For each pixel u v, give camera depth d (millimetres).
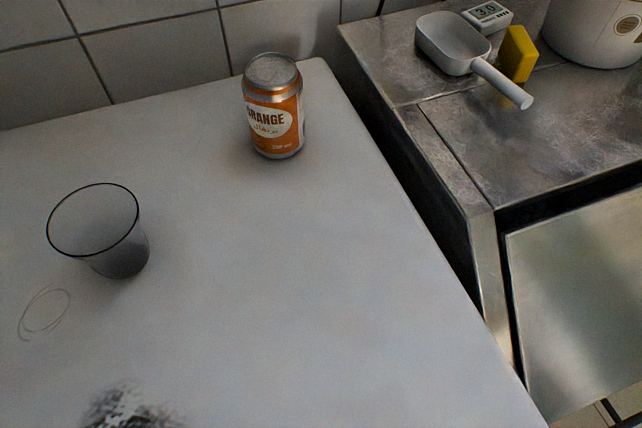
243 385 384
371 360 396
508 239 470
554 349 520
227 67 730
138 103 586
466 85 580
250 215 485
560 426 1146
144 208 490
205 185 508
